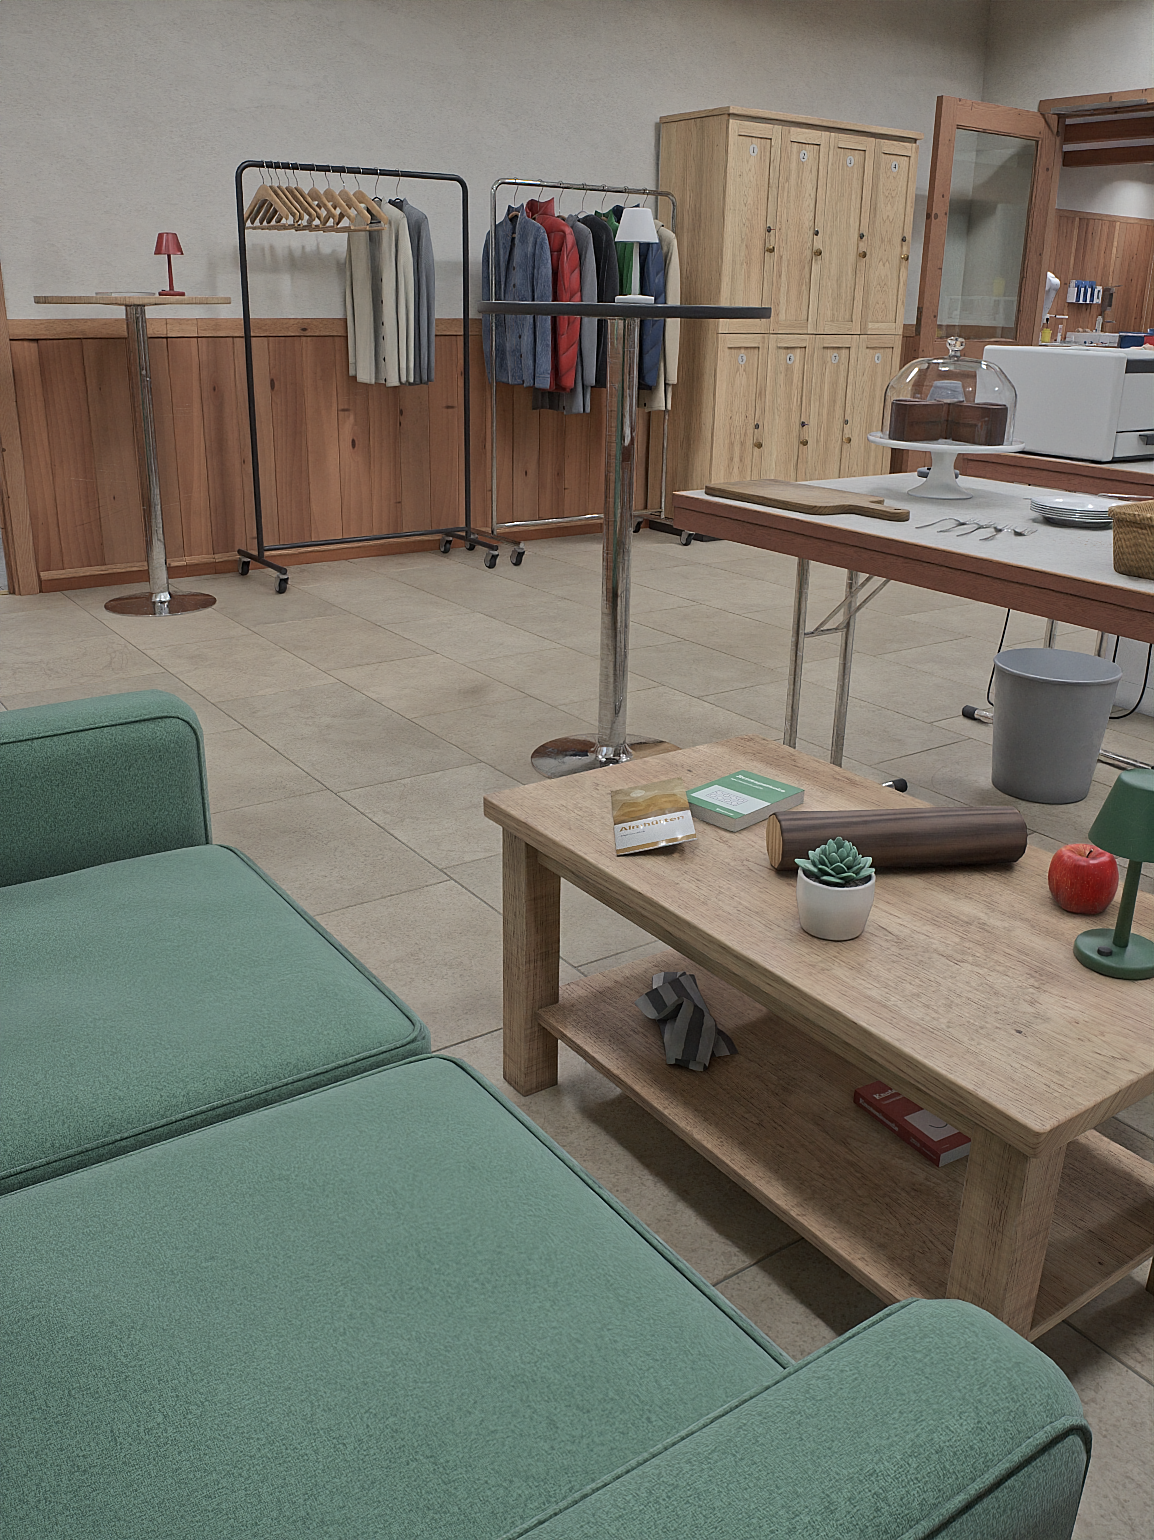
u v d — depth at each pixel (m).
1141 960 1.287
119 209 4.584
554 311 2.538
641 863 1.530
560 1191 0.993
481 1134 1.047
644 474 6.312
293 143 4.868
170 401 4.896
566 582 5.151
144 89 4.509
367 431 5.403
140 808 1.600
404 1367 0.817
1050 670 3.091
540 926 1.756
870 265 6.090
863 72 6.351
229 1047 1.169
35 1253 0.905
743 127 5.437
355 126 4.985
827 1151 1.509
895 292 6.248
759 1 5.876
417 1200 0.964
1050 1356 1.390
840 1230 1.379
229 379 5.002
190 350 4.882
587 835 1.606
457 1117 1.071
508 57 5.260
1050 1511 0.593
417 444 5.556
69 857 1.564
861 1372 0.614
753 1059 1.691
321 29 4.797
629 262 5.298
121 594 4.822
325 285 5.110
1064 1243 1.362
